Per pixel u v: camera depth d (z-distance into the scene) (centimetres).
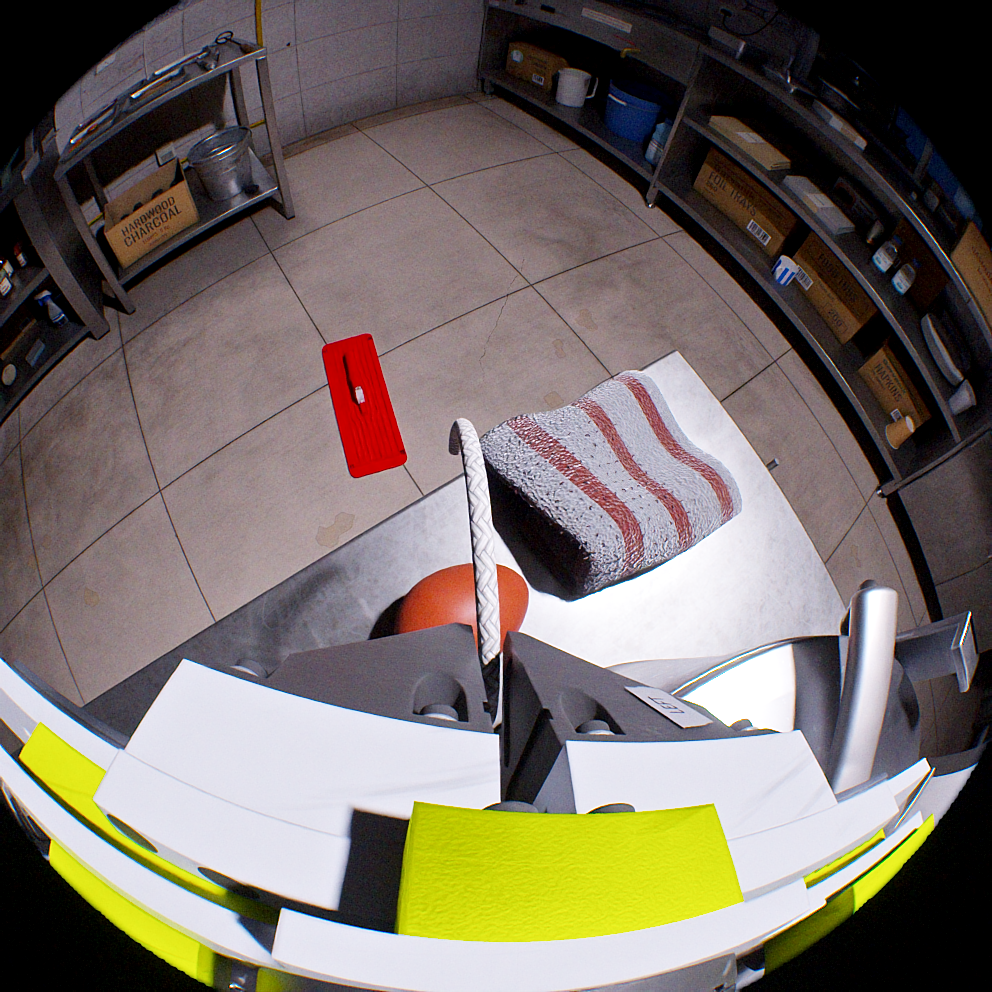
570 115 160.0
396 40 136.0
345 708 6.0
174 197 112.4
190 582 109.9
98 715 25.3
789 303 133.5
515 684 9.9
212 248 144.5
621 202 163.5
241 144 114.9
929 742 100.4
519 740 8.3
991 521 73.2
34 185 56.9
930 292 89.5
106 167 107.2
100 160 100.9
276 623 29.6
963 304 85.3
